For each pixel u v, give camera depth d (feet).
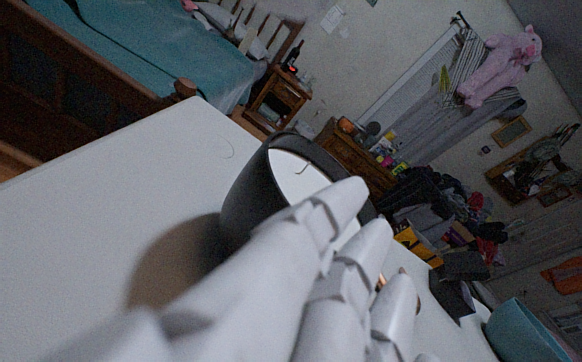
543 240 11.047
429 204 6.594
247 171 0.610
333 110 8.431
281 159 0.789
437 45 6.942
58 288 0.518
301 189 0.738
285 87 6.586
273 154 0.774
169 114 1.189
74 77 2.100
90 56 1.802
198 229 0.852
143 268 0.653
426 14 6.587
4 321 0.443
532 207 10.022
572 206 9.733
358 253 0.204
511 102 7.372
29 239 0.541
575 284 10.264
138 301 0.596
